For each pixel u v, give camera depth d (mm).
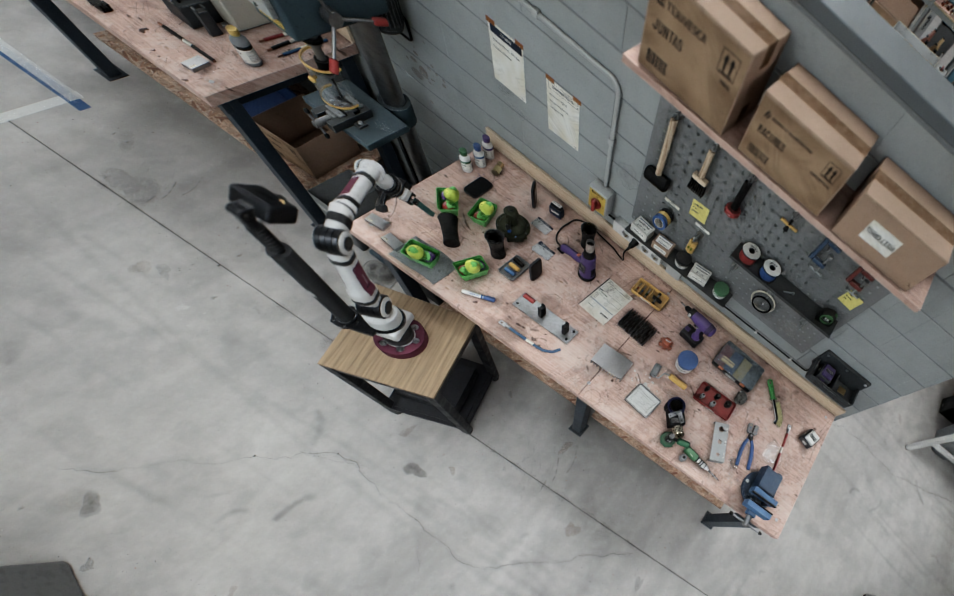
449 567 2019
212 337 1955
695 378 1860
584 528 2302
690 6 846
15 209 1837
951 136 949
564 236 1836
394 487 2036
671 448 1712
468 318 1606
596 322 1764
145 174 2056
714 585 2472
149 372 1835
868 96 980
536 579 2139
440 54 1599
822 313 1480
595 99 1389
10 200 1840
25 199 1860
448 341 1644
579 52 1262
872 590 2868
